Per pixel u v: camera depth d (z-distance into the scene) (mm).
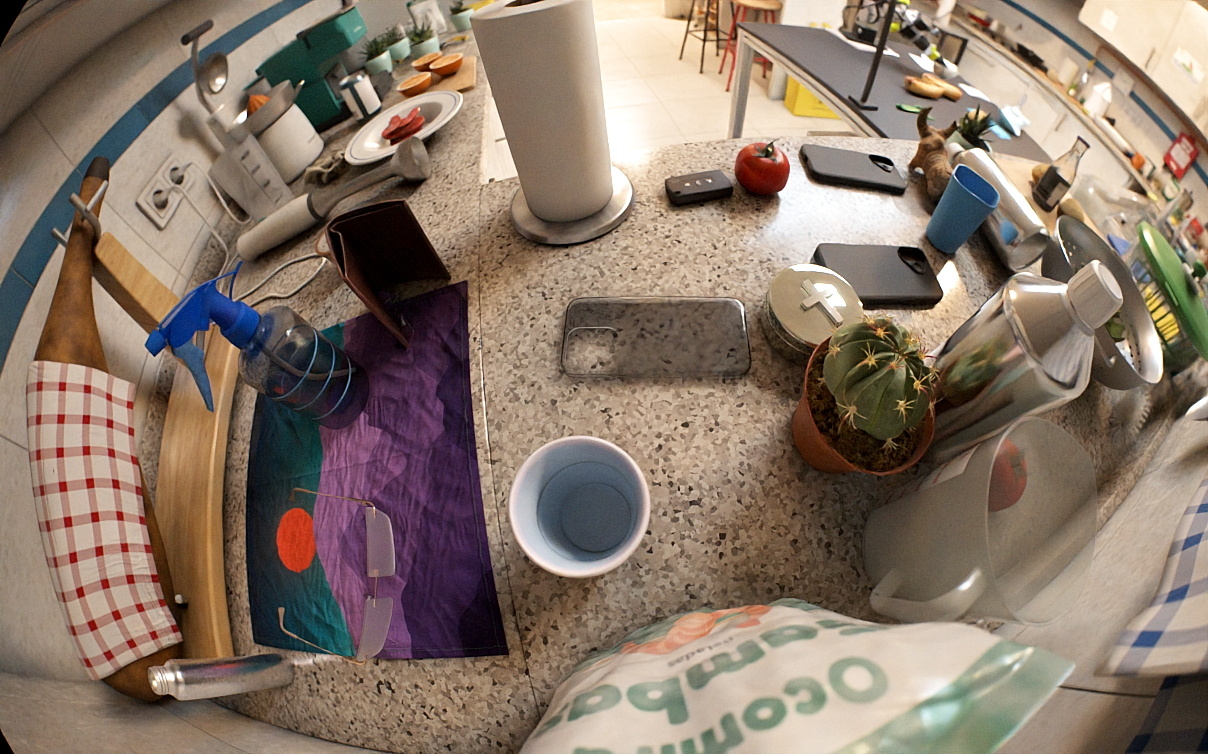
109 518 140
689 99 2078
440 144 523
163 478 286
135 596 142
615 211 401
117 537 143
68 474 101
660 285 372
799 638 118
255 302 421
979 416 196
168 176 323
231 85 431
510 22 199
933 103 774
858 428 230
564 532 273
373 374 354
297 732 206
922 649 82
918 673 74
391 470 313
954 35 1316
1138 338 223
